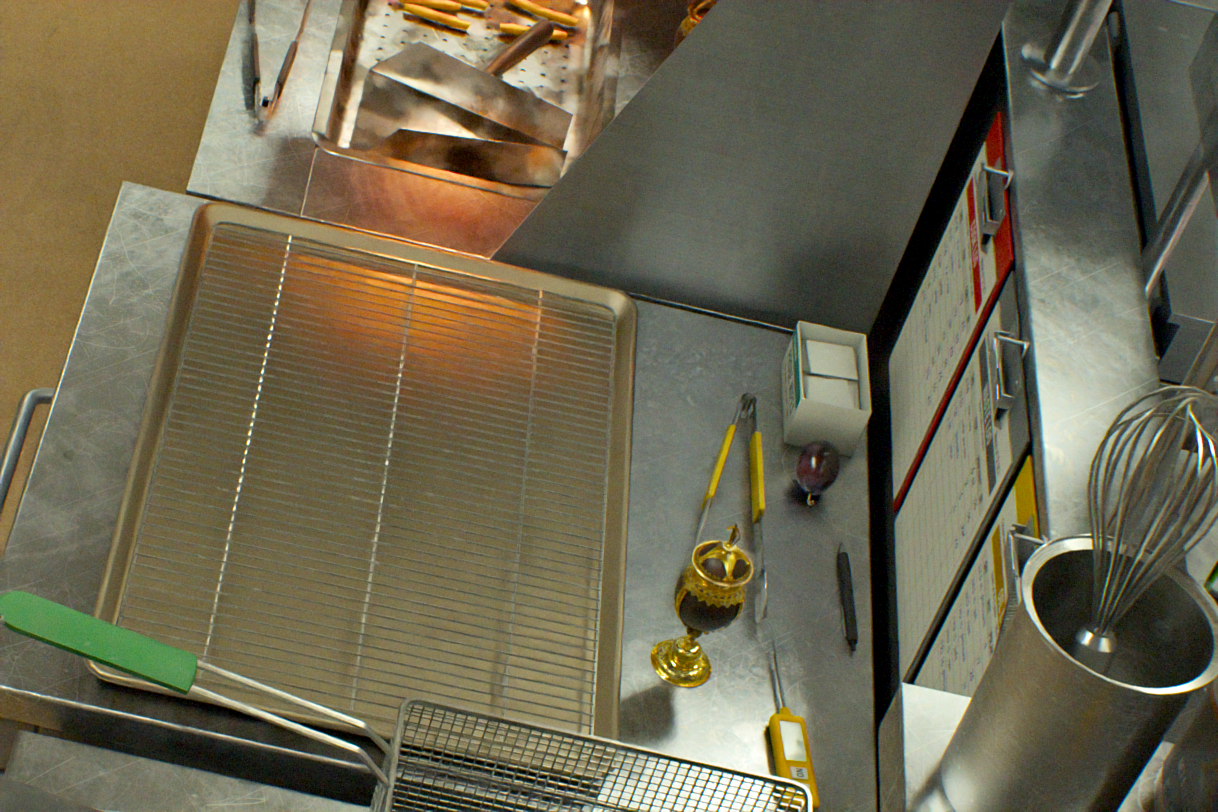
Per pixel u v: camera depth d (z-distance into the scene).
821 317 2.751
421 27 3.137
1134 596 1.342
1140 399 1.304
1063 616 1.398
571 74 3.129
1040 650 1.318
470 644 2.308
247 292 2.585
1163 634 1.375
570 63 3.145
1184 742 1.411
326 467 2.461
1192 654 1.354
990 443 2.278
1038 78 2.538
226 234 2.674
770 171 2.635
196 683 2.241
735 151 2.624
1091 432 2.171
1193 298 2.687
